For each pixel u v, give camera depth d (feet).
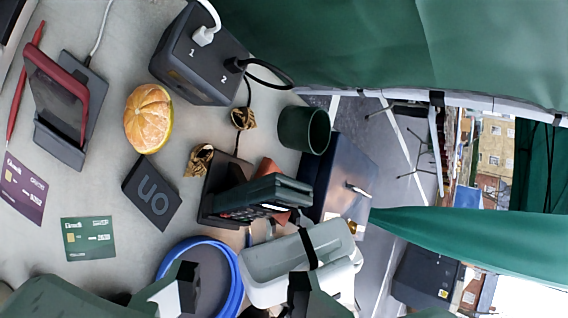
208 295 1.278
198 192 1.205
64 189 0.700
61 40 0.621
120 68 0.849
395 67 1.745
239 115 1.259
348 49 1.798
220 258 1.329
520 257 1.723
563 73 0.624
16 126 0.496
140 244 0.988
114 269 0.887
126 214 0.931
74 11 0.641
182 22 0.674
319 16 1.591
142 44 0.906
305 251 1.173
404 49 1.491
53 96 0.399
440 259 12.296
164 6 0.949
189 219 1.179
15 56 0.449
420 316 0.258
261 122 1.456
